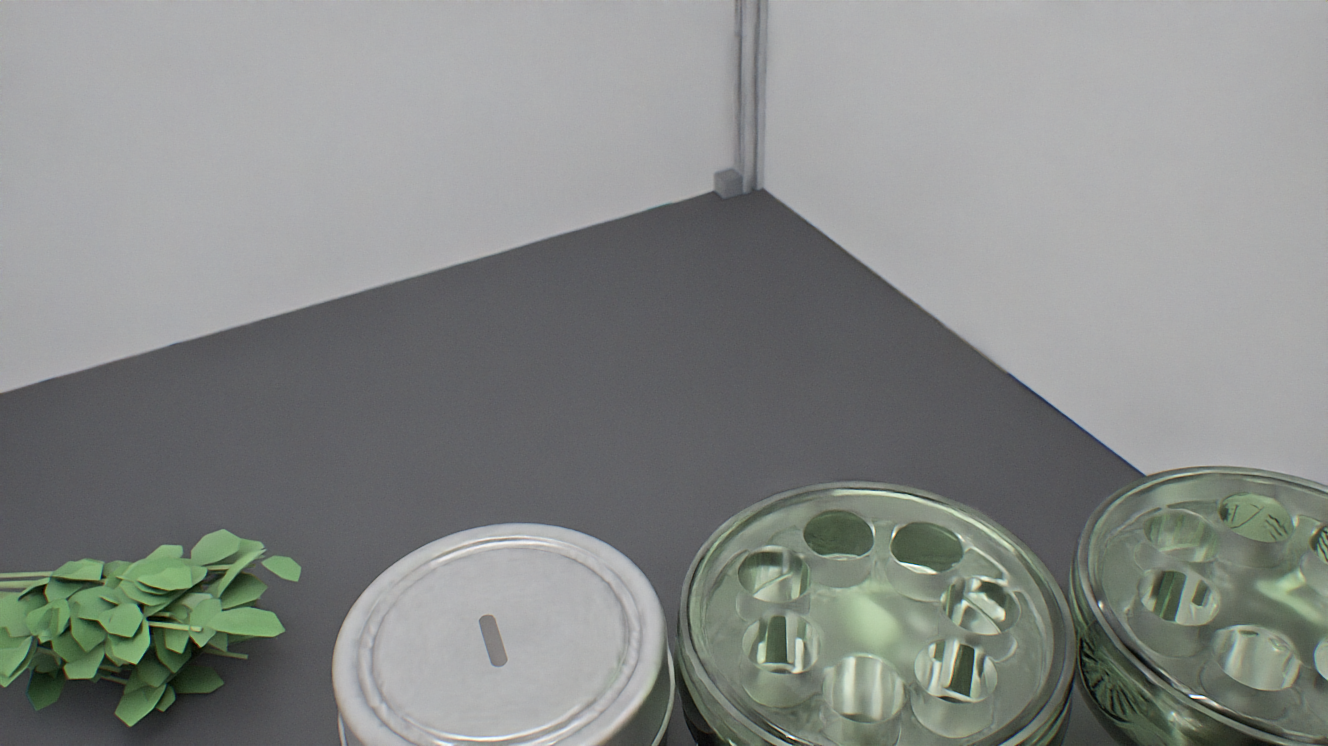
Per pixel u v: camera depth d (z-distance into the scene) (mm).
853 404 814
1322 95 568
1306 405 628
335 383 849
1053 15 701
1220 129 623
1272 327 632
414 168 914
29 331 838
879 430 791
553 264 969
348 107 865
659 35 957
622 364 858
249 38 808
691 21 964
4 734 616
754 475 759
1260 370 647
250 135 842
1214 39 610
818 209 992
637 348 873
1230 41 603
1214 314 663
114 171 811
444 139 914
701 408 815
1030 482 747
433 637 550
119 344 874
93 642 599
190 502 753
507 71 910
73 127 784
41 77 760
